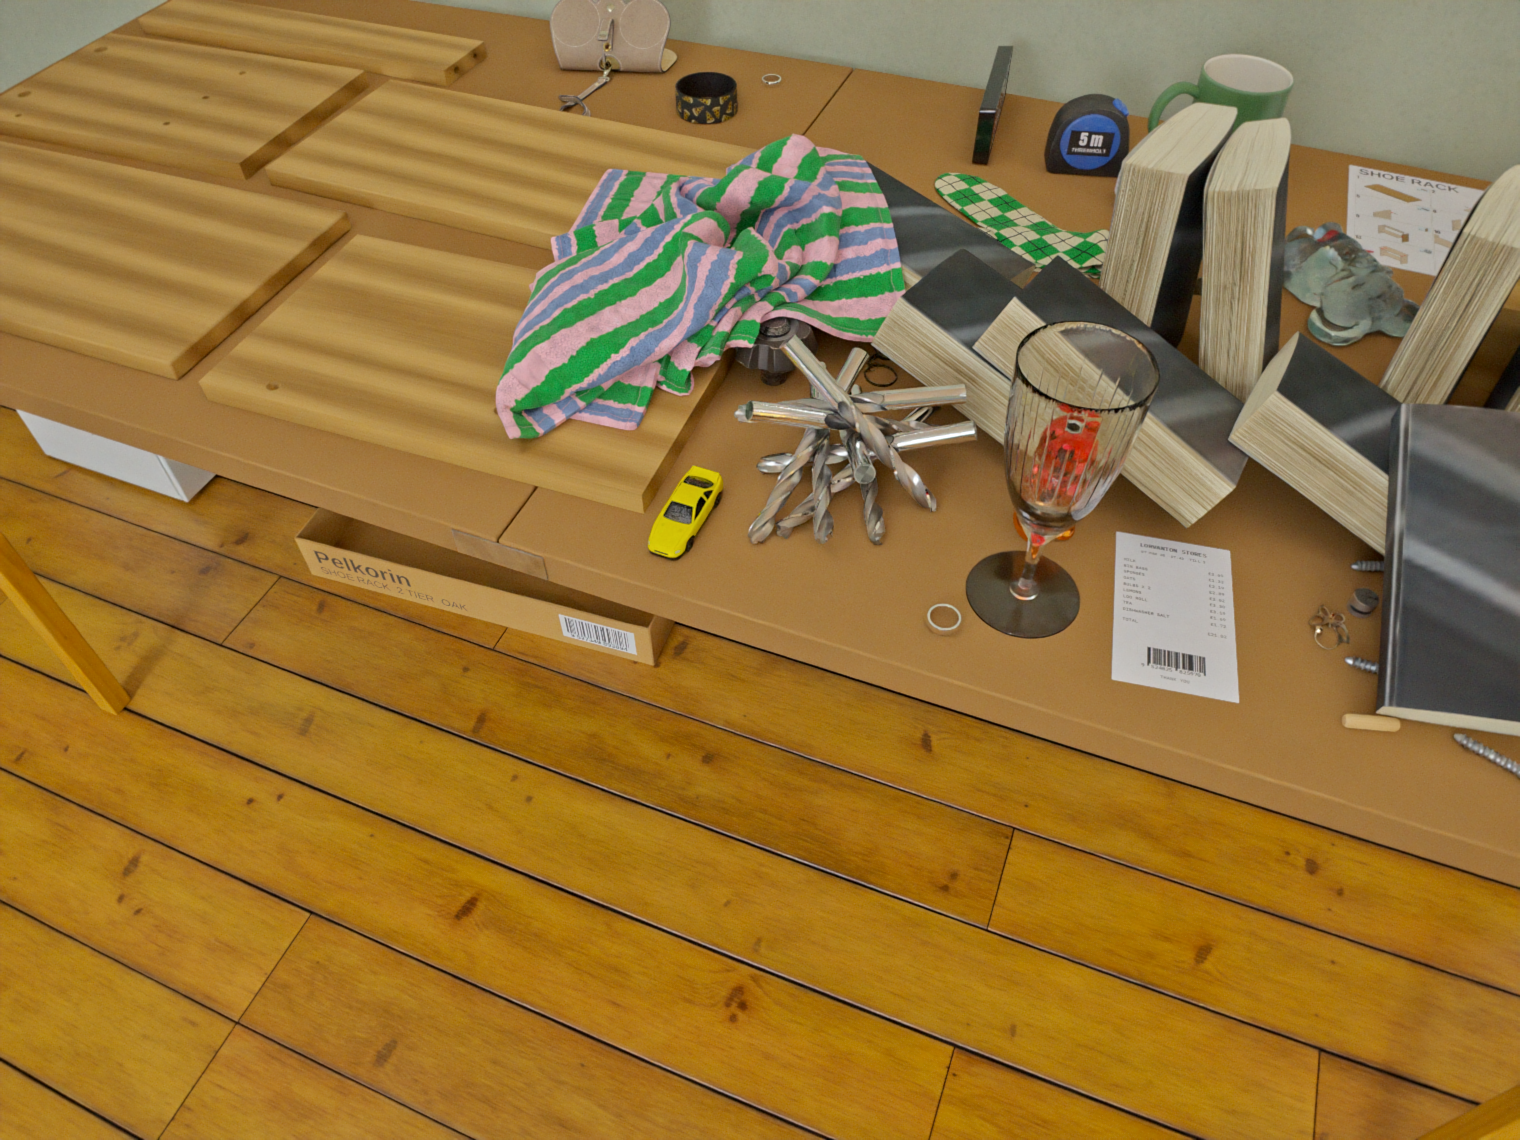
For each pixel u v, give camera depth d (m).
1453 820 0.554
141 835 1.370
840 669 0.653
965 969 1.243
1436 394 0.680
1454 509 0.579
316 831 1.372
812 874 1.325
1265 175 0.648
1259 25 0.996
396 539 1.703
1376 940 1.253
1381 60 0.976
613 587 0.685
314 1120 1.142
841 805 1.387
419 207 0.947
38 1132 1.133
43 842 1.364
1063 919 1.281
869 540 0.692
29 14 1.604
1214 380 0.708
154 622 1.604
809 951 1.261
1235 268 0.675
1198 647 0.631
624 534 0.699
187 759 1.445
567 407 0.740
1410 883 1.299
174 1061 1.183
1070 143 0.965
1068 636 0.639
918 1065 1.173
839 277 0.809
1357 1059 1.165
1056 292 0.672
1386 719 0.587
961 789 1.399
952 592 0.663
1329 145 1.047
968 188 0.970
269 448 0.760
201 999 1.230
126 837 1.368
